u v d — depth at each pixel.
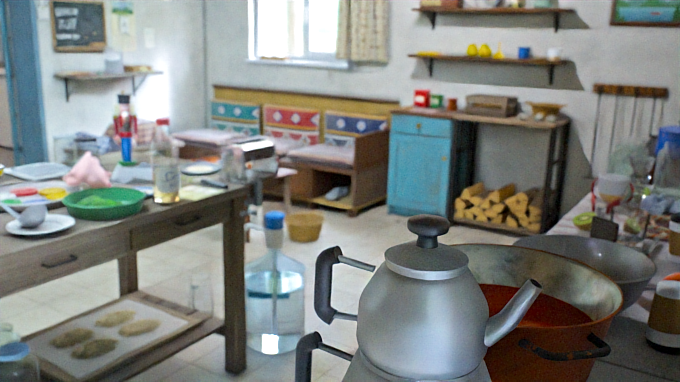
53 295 3.250
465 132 4.640
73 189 2.130
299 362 0.696
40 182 2.158
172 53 5.691
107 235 1.798
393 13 4.915
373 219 4.701
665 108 4.039
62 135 2.507
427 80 4.872
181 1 5.688
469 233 4.428
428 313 0.575
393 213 4.847
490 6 4.506
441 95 4.717
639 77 4.085
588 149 4.339
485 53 4.449
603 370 0.964
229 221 2.395
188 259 3.800
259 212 4.808
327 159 4.736
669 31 3.945
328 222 4.601
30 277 1.711
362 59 4.981
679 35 3.920
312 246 4.082
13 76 5.098
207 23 5.944
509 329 0.597
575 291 0.944
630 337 1.067
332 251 0.652
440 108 4.505
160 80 5.622
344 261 0.653
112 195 2.030
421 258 0.595
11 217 1.841
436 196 4.579
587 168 4.366
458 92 4.758
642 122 4.126
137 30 5.329
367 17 4.967
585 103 4.291
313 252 3.973
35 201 1.965
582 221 1.624
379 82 5.097
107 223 1.808
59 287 3.350
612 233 1.317
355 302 3.256
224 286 2.478
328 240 4.207
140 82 5.322
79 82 4.939
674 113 4.018
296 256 3.895
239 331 2.513
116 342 2.318
